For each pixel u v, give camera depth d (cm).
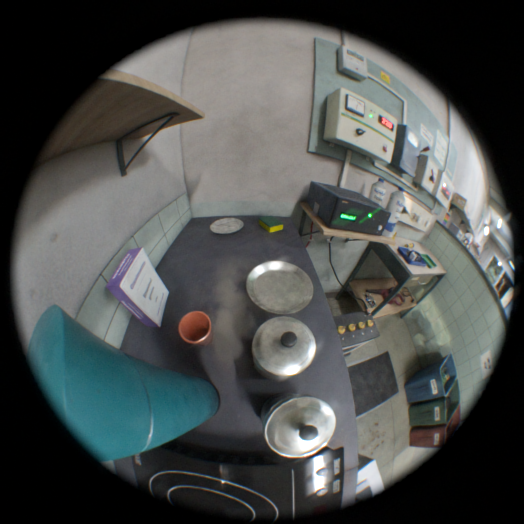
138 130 13.2
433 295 72.6
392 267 65.2
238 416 16.0
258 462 7.3
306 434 6.9
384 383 66.6
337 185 60.9
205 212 70.4
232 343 26.8
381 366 79.2
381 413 46.5
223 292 36.1
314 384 20.7
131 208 26.8
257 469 5.6
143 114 8.3
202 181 58.1
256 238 55.3
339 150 45.8
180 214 56.2
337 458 5.5
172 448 6.6
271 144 47.8
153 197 36.1
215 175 56.8
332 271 108.4
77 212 9.7
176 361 22.1
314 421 9.0
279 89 26.7
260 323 30.6
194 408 8.9
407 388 51.6
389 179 51.1
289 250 50.6
